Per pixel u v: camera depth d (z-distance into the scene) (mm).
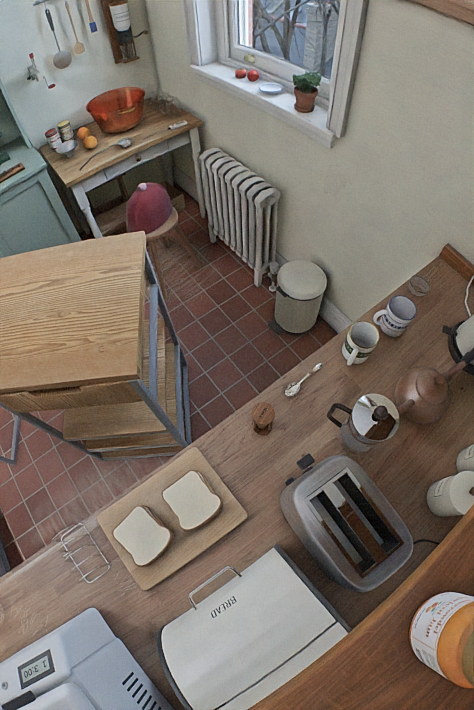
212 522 767
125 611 691
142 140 1709
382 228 1311
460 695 227
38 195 1562
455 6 539
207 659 531
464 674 174
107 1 1306
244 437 872
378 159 1115
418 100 845
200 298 2157
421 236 1173
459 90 725
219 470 838
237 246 2079
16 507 1616
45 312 954
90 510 1625
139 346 917
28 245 1731
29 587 702
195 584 723
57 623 668
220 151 1784
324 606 591
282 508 754
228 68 1473
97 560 741
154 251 1888
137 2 1410
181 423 1559
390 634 263
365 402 721
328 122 1158
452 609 224
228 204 1854
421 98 833
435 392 771
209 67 1486
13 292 991
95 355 890
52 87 1438
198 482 782
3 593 689
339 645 270
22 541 1540
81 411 1355
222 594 661
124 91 1740
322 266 1813
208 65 1501
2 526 1567
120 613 688
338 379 935
